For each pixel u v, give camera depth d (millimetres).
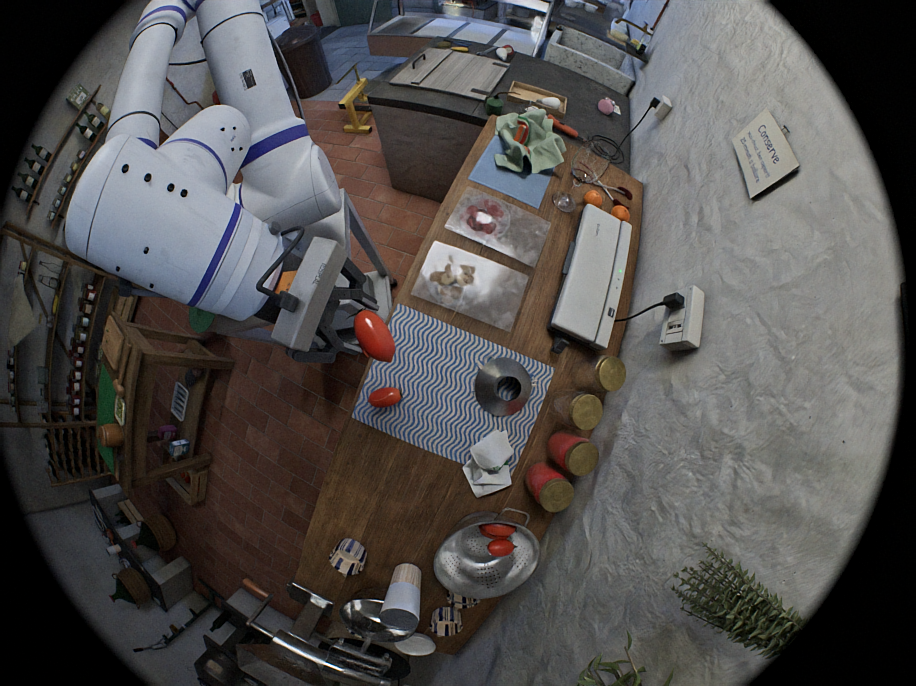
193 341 1347
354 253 1574
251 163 346
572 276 603
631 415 496
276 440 1416
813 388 109
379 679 298
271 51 249
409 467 600
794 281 162
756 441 181
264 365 1479
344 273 326
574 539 461
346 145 1700
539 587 453
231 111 180
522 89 901
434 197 1582
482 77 892
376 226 1599
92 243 65
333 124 1741
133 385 680
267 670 207
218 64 197
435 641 509
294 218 448
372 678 295
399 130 1081
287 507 1355
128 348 666
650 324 542
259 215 410
